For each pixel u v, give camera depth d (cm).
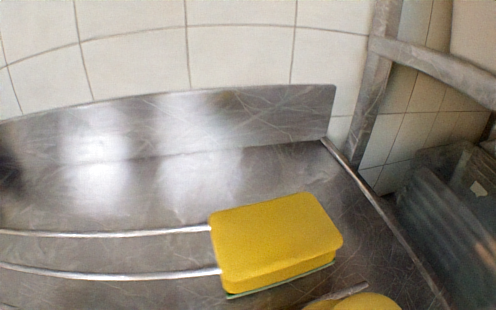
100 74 25.8
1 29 16.5
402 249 19.3
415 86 39.2
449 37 33.7
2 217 18.3
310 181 28.9
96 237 19.7
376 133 44.0
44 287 13.3
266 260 14.8
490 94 13.1
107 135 28.4
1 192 21.8
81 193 24.8
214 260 19.2
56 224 19.9
